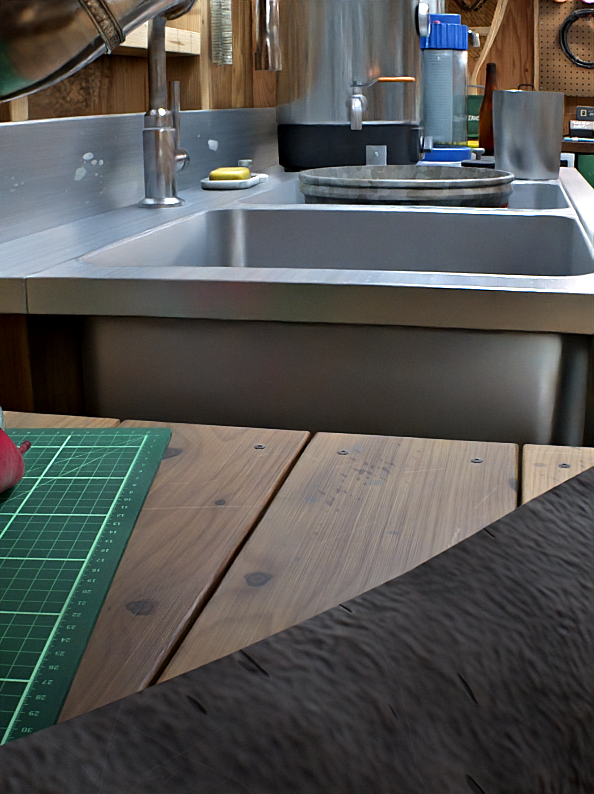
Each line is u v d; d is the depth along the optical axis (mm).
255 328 735
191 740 178
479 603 235
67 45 372
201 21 1490
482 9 3820
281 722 187
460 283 651
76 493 502
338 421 742
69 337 1306
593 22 3690
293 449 571
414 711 200
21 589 399
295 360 735
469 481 519
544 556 259
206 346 748
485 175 1351
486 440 720
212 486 518
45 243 887
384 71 1614
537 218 1060
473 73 3822
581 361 698
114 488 509
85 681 338
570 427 711
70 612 381
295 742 183
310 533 460
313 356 731
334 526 467
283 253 1140
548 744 209
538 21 3748
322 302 665
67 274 715
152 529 466
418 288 647
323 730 187
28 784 161
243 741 181
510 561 254
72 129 1032
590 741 218
